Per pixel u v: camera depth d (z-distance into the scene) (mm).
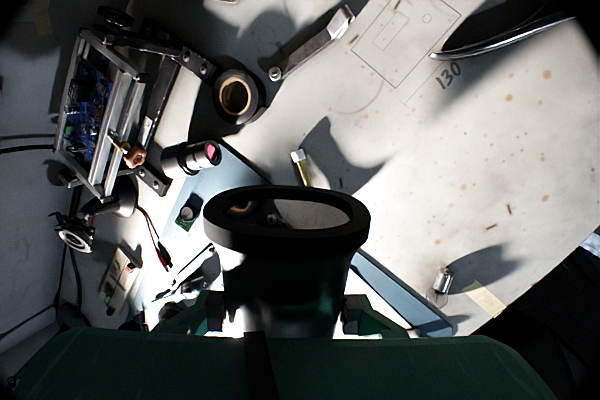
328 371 107
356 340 124
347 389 99
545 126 240
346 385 101
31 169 424
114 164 299
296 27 296
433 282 319
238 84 338
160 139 404
